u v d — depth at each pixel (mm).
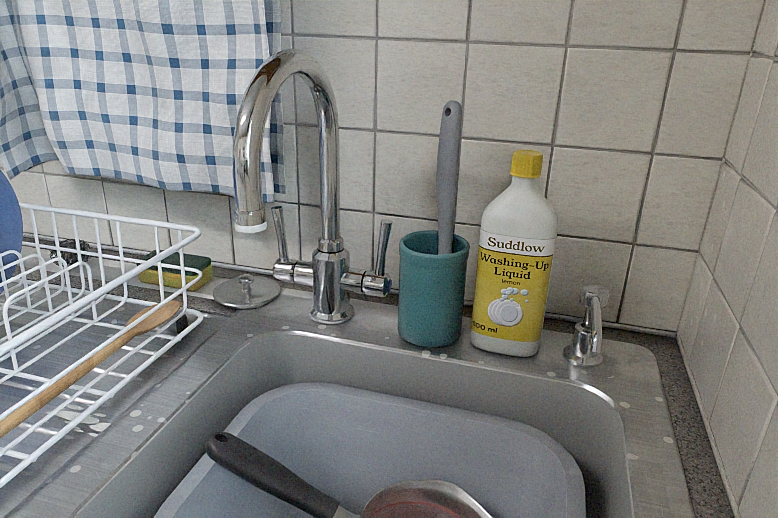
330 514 502
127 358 611
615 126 609
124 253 857
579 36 587
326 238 649
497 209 569
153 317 627
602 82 597
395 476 617
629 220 642
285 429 615
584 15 579
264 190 665
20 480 452
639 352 636
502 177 664
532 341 609
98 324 632
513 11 595
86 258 809
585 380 584
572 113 617
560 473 522
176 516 464
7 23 715
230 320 678
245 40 623
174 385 559
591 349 518
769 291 430
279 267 681
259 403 594
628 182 627
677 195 618
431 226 712
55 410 491
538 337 611
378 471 622
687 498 442
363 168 708
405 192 705
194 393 551
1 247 657
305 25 662
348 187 724
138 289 750
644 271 659
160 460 506
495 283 592
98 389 561
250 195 453
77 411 530
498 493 586
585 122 616
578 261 676
